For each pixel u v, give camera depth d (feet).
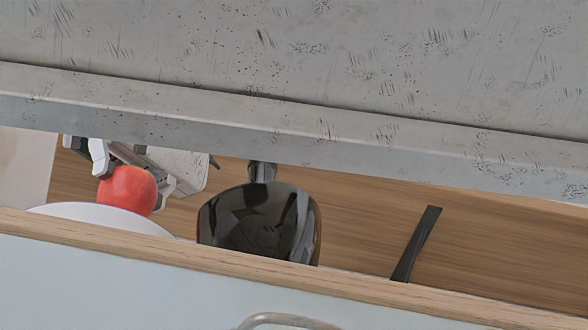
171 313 3.448
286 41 2.943
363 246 5.625
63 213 3.715
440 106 3.085
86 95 2.956
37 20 2.912
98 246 3.525
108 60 2.997
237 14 2.887
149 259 3.562
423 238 5.516
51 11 2.891
